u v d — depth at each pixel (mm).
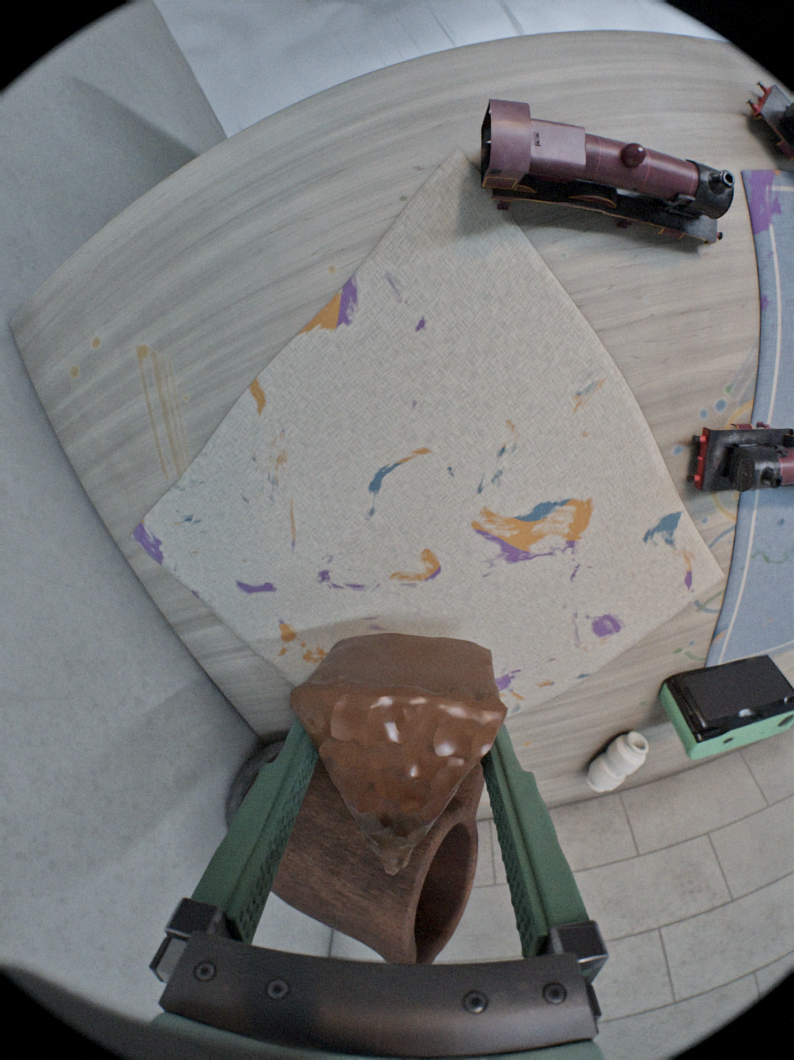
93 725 191
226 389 194
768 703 213
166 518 232
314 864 193
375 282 166
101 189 267
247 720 324
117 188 291
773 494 193
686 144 116
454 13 124
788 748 284
